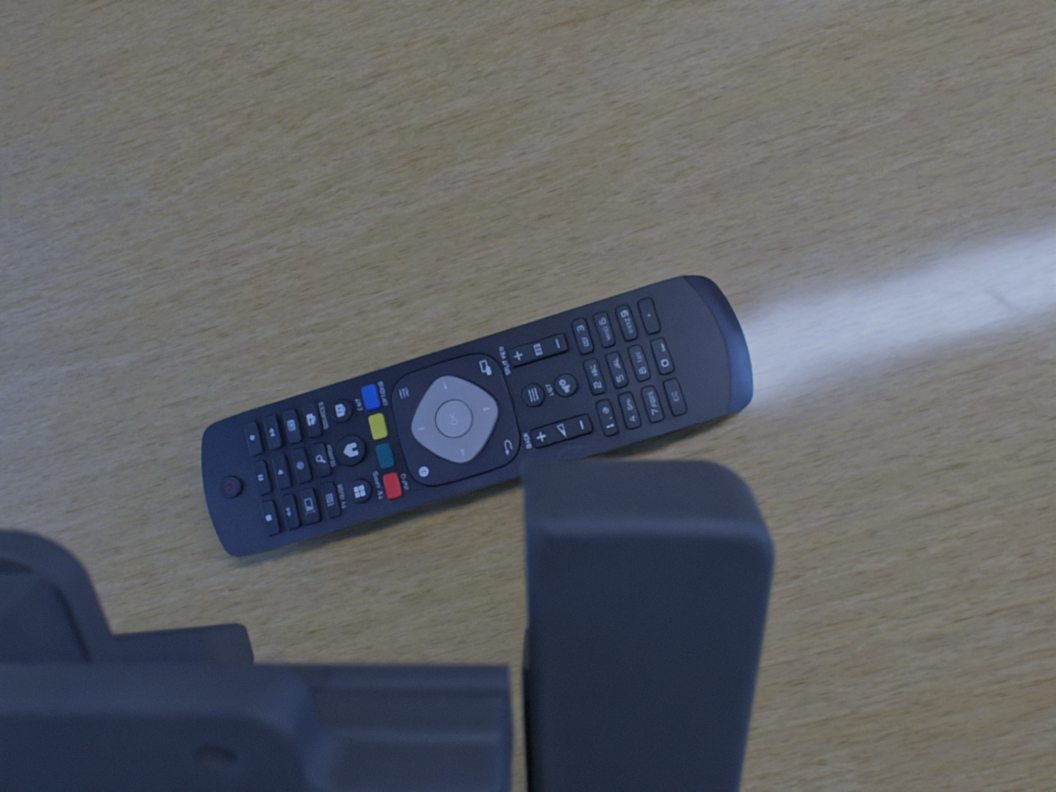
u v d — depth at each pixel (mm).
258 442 264
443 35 302
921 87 271
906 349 259
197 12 320
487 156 292
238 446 266
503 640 265
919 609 247
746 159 277
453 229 289
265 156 306
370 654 271
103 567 291
